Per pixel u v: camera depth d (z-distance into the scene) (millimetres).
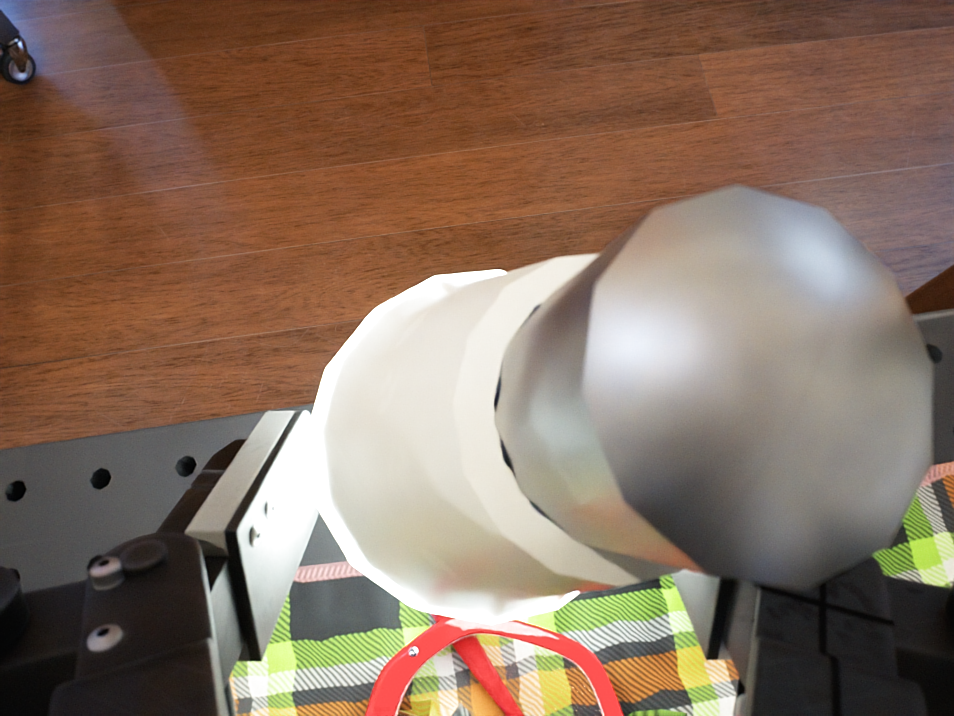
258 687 167
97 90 1317
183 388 1104
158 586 68
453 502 62
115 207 1224
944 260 1155
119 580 69
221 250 1189
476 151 1249
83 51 1352
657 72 1303
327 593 174
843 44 1318
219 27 1365
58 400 1101
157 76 1325
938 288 582
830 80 1289
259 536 85
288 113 1287
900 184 1208
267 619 90
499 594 82
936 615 69
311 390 1098
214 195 1228
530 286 60
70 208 1226
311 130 1273
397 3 1376
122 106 1302
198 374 1112
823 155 1231
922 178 1211
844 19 1340
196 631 62
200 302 1156
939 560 174
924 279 1143
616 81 1297
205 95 1306
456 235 1190
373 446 81
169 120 1288
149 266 1182
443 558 76
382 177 1234
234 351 1124
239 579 82
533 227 1192
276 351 1123
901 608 70
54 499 185
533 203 1209
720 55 1314
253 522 85
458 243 1184
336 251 1184
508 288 60
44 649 67
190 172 1247
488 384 57
